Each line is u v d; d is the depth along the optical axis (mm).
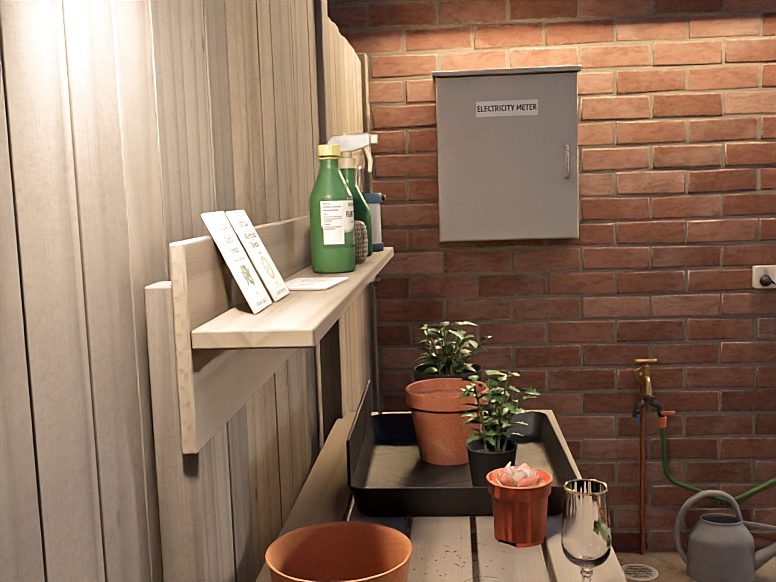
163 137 898
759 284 2946
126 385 782
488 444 1383
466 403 1459
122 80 790
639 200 2978
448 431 1472
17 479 587
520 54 2947
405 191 3034
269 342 788
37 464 617
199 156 1029
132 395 796
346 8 2972
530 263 3030
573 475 1290
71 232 679
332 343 1815
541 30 2932
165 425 814
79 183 694
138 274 818
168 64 919
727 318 3005
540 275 3032
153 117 870
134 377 802
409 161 3019
